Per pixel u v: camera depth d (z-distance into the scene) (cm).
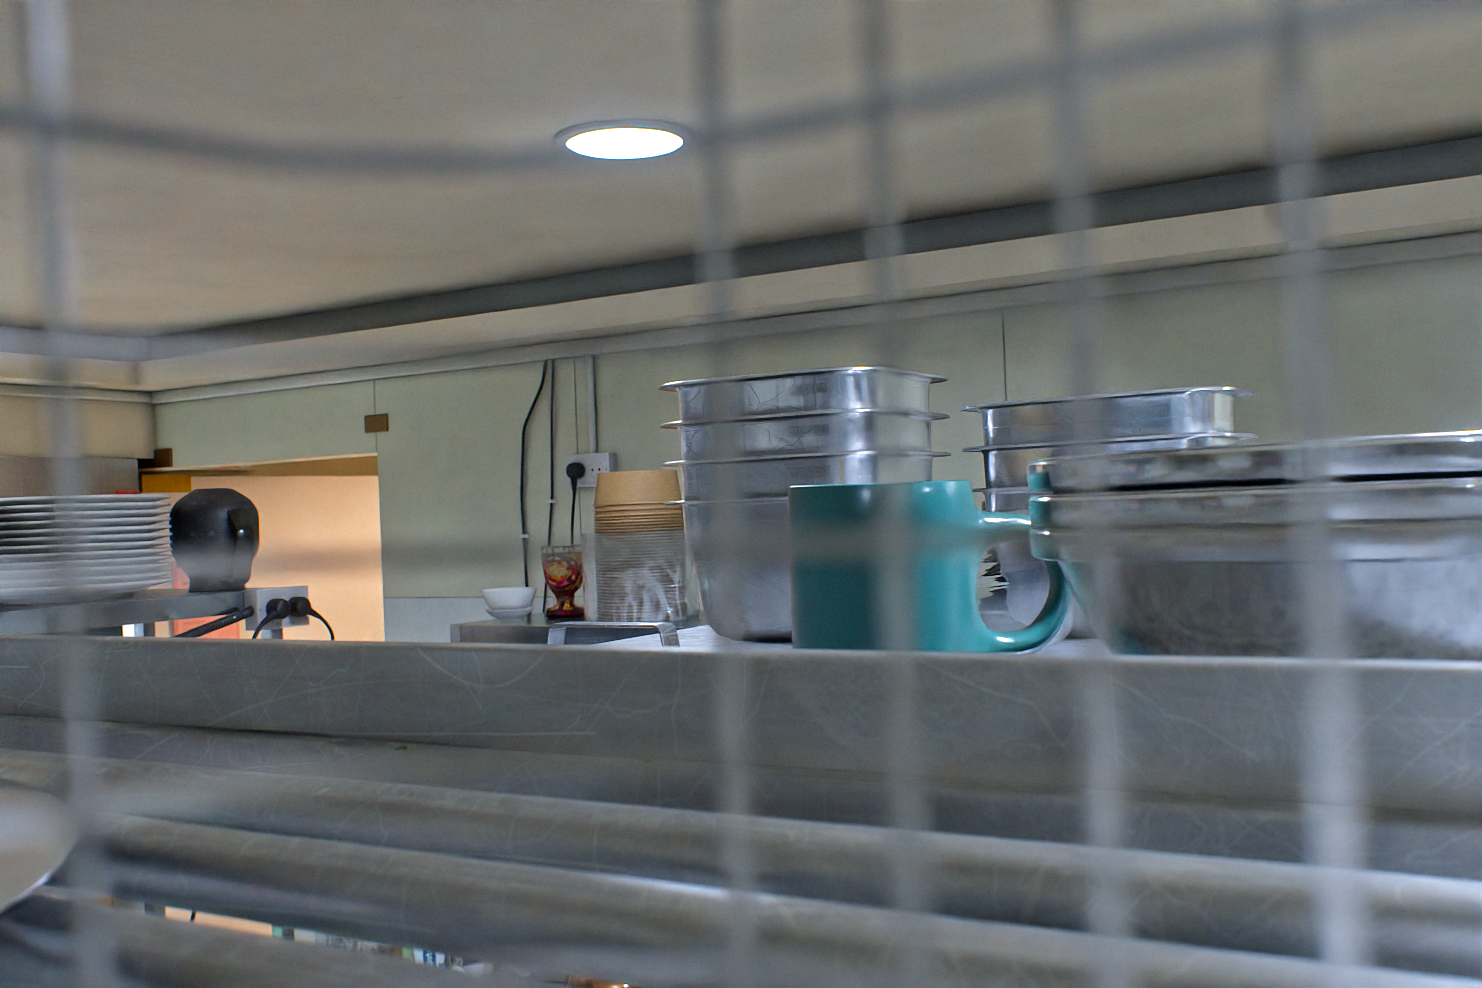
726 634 6.0
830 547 5.8
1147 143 223.4
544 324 311.6
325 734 45.2
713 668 37.6
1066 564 50.9
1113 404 87.3
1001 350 272.5
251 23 154.4
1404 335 236.0
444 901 27.3
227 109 185.6
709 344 6.1
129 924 24.7
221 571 5.8
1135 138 220.0
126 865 32.3
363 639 477.7
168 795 5.6
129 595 248.8
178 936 23.9
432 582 349.6
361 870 28.8
